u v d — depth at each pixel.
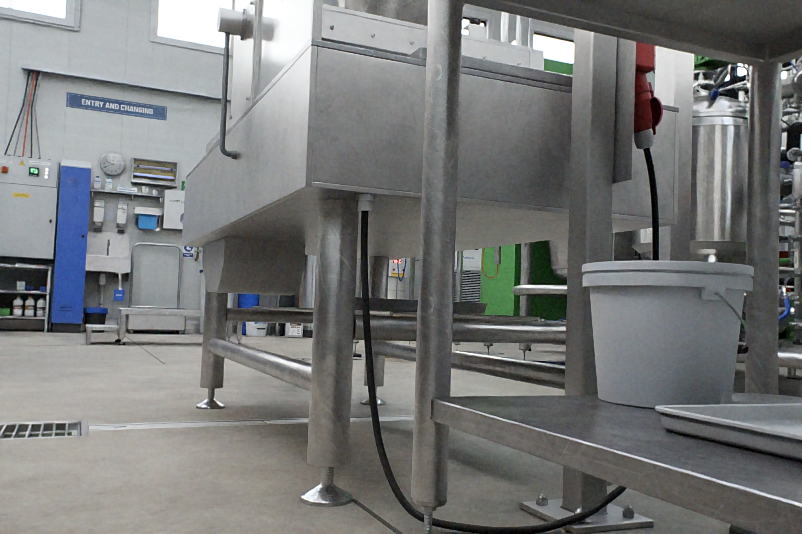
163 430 2.123
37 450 1.797
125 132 8.845
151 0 9.014
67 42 8.631
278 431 2.167
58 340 6.481
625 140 1.366
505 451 1.984
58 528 1.196
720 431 0.712
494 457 1.895
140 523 1.233
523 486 1.589
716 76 4.410
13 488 1.437
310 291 8.925
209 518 1.272
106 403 2.641
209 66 9.275
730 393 1.000
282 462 1.741
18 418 2.261
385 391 3.327
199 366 4.303
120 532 1.183
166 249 8.983
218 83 9.311
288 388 3.309
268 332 9.248
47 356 4.682
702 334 0.963
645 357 0.978
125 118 8.851
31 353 4.886
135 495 1.408
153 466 1.657
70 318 8.021
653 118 1.469
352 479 1.593
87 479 1.522
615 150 1.390
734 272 0.962
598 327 1.044
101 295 8.620
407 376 4.126
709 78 4.149
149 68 8.984
